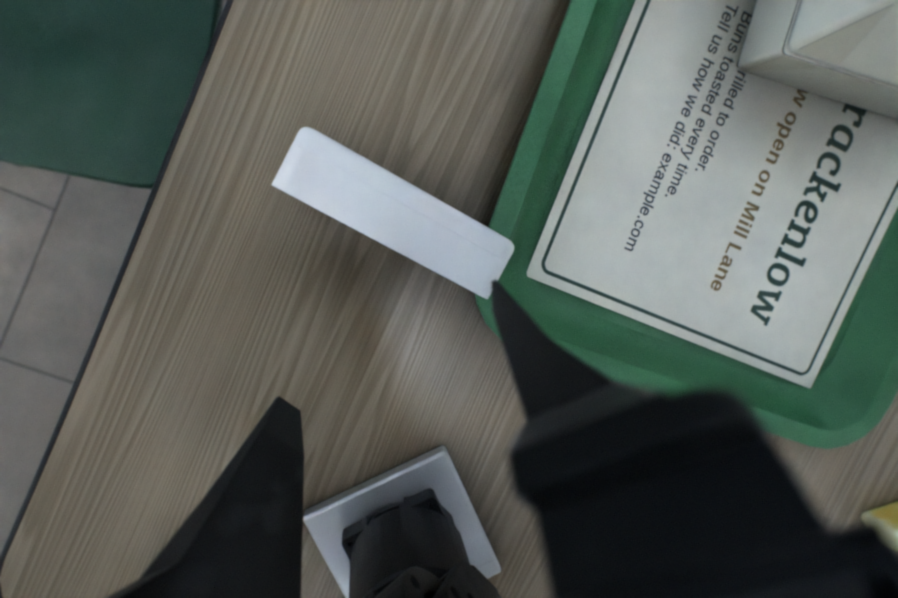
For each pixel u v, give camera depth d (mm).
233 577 128
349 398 261
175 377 246
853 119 279
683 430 53
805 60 226
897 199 291
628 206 266
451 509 269
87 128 478
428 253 178
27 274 901
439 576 208
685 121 264
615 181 263
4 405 928
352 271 252
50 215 893
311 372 256
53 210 893
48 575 250
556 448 61
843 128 279
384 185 172
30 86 468
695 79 261
